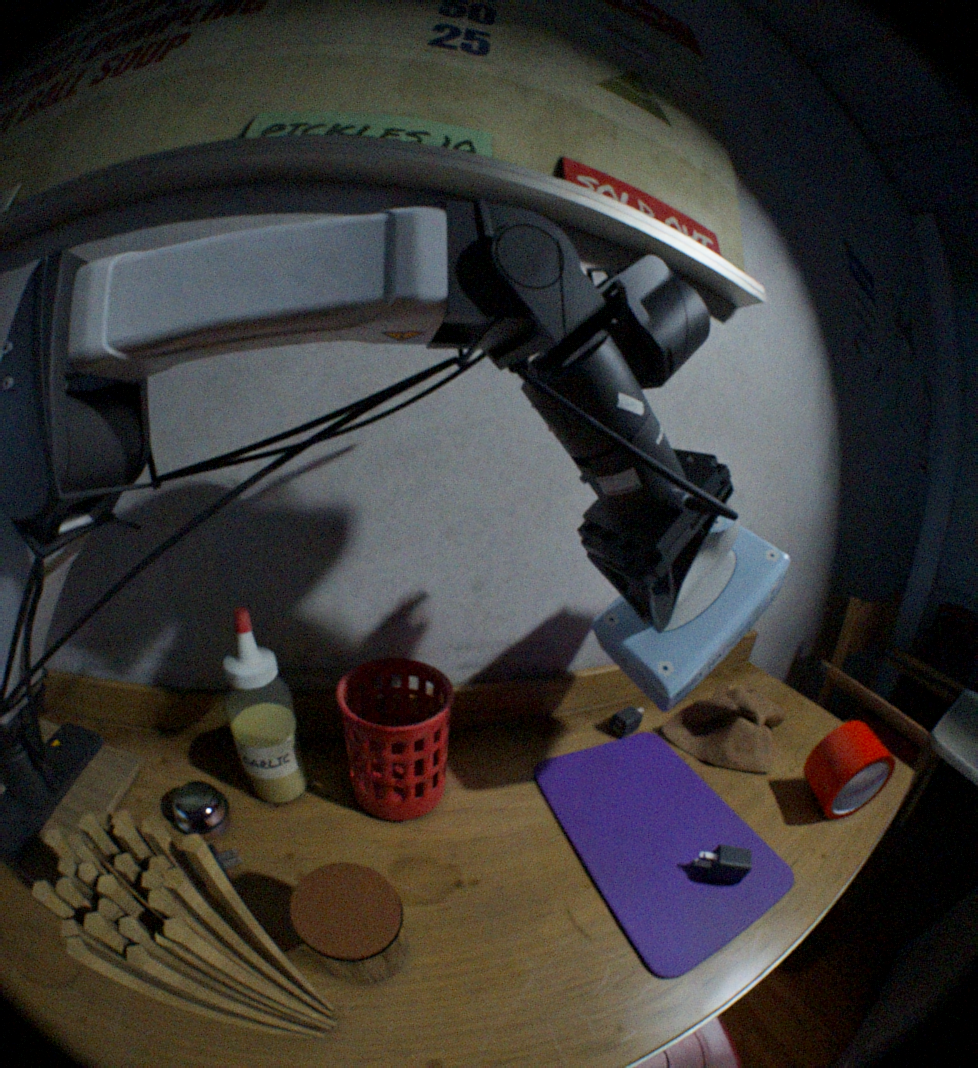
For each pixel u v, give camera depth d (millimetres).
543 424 365
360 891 148
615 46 219
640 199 299
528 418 359
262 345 149
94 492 122
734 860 196
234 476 293
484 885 223
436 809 299
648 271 169
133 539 273
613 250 334
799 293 433
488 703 415
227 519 300
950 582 1152
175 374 252
